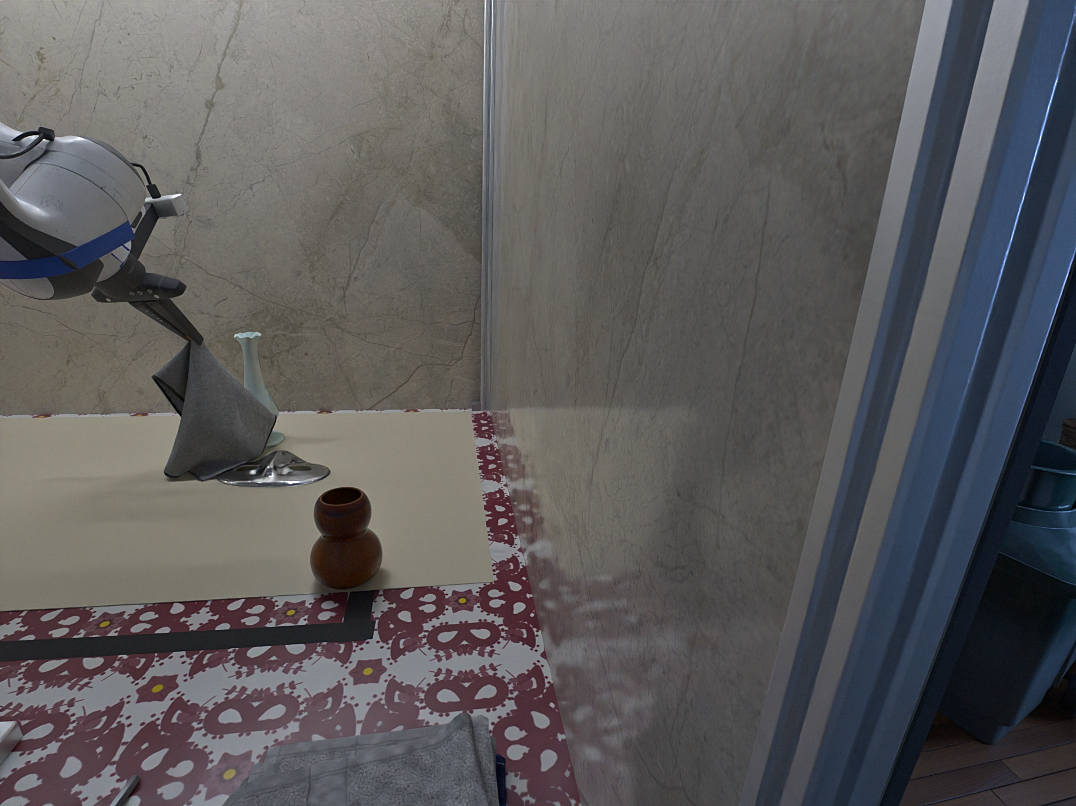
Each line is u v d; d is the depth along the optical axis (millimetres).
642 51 250
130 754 406
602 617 330
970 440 87
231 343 1072
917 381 83
